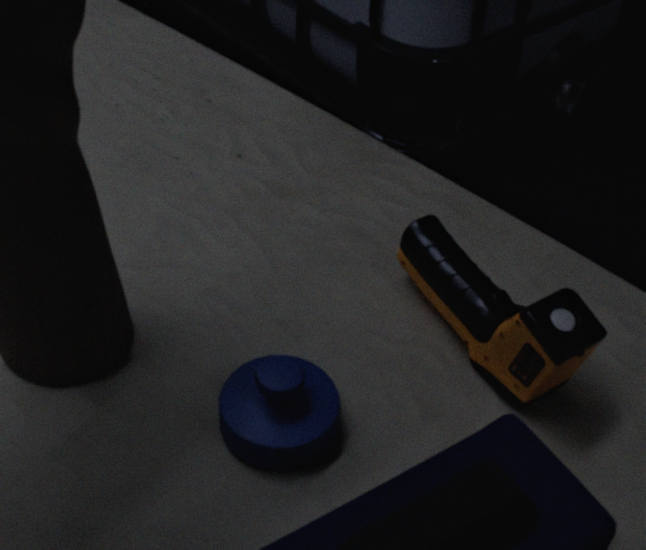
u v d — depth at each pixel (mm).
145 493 576
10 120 461
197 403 626
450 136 2054
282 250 731
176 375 642
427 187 791
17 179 527
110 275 606
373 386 643
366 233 749
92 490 575
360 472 595
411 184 793
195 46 925
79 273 580
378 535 458
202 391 634
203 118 843
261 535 560
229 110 853
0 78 431
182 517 566
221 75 891
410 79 1929
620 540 565
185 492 578
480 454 532
